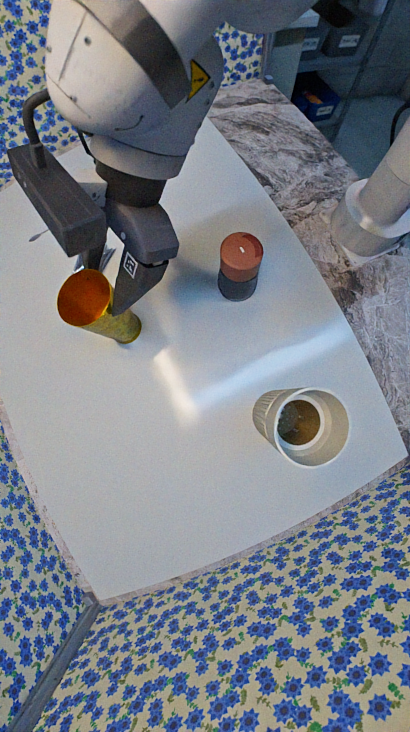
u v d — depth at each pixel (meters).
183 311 0.442
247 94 0.503
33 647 0.245
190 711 0.163
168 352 0.435
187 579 0.398
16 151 0.151
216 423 0.423
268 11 0.084
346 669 0.154
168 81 0.094
